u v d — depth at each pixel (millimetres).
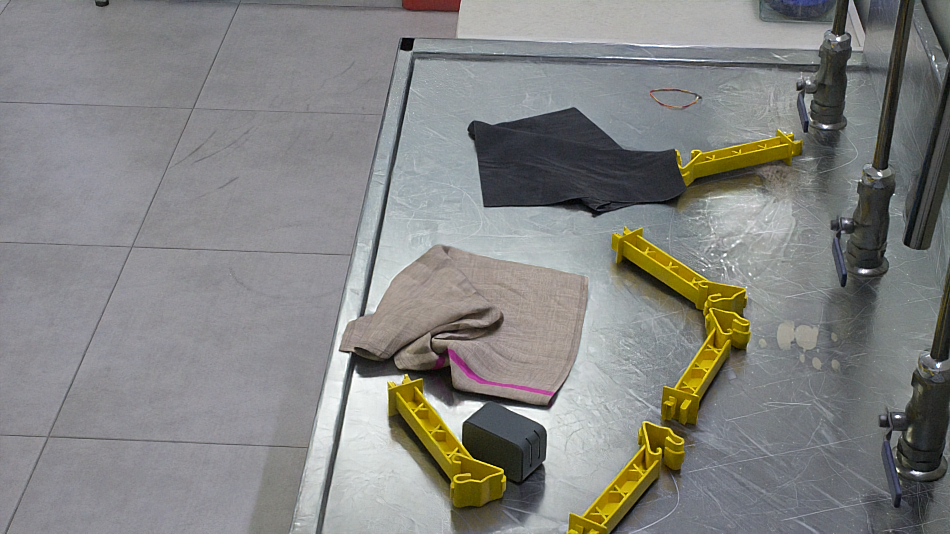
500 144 1888
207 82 3825
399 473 1407
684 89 2033
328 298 3062
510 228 1749
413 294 1598
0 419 2743
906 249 1722
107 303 3043
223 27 4087
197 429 2726
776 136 1882
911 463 1405
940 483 1403
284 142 3579
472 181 1834
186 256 3181
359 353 1544
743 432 1459
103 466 2643
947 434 1460
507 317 1606
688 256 1706
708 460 1426
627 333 1587
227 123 3652
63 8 4175
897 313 1621
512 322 1599
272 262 3166
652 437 1429
